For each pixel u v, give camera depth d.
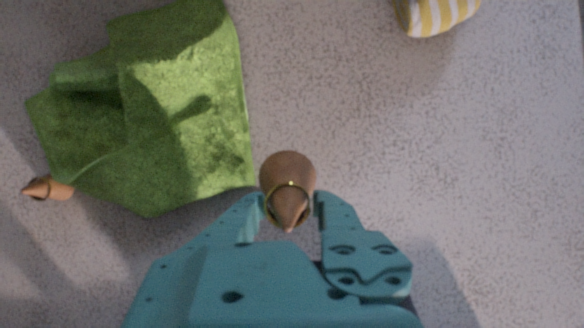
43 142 0.321
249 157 0.312
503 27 0.298
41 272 0.334
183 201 0.301
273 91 0.312
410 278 0.082
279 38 0.309
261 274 0.083
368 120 0.309
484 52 0.300
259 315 0.072
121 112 0.304
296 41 0.309
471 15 0.276
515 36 0.298
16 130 0.327
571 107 0.298
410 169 0.309
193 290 0.080
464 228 0.309
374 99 0.308
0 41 0.324
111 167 0.289
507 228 0.307
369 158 0.311
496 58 0.300
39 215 0.331
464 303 0.313
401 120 0.307
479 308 0.312
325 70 0.309
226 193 0.319
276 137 0.314
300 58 0.309
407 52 0.304
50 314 0.336
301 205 0.156
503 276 0.310
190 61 0.292
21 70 0.324
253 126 0.315
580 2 1.131
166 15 0.306
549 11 0.295
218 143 0.307
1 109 0.327
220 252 0.091
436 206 0.310
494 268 0.310
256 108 0.314
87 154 0.320
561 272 0.307
